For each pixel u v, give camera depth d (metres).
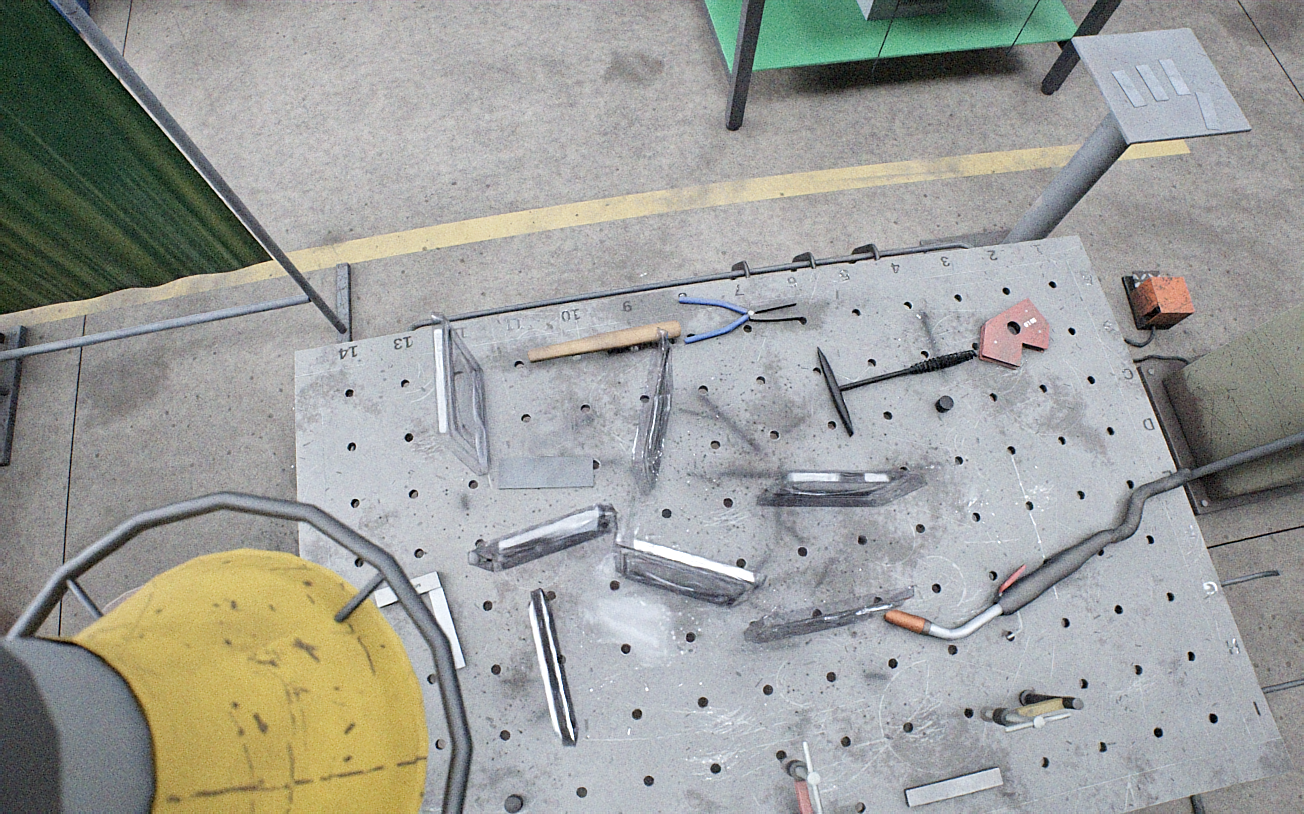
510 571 1.131
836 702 1.063
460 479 1.180
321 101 2.534
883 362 1.246
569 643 1.095
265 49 2.631
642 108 2.502
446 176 2.410
